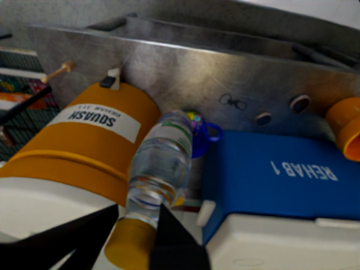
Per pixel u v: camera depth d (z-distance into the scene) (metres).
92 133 0.278
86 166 0.235
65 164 0.226
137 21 0.810
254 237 0.287
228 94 0.438
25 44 1.120
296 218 0.332
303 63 0.397
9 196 0.191
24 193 0.189
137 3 0.934
